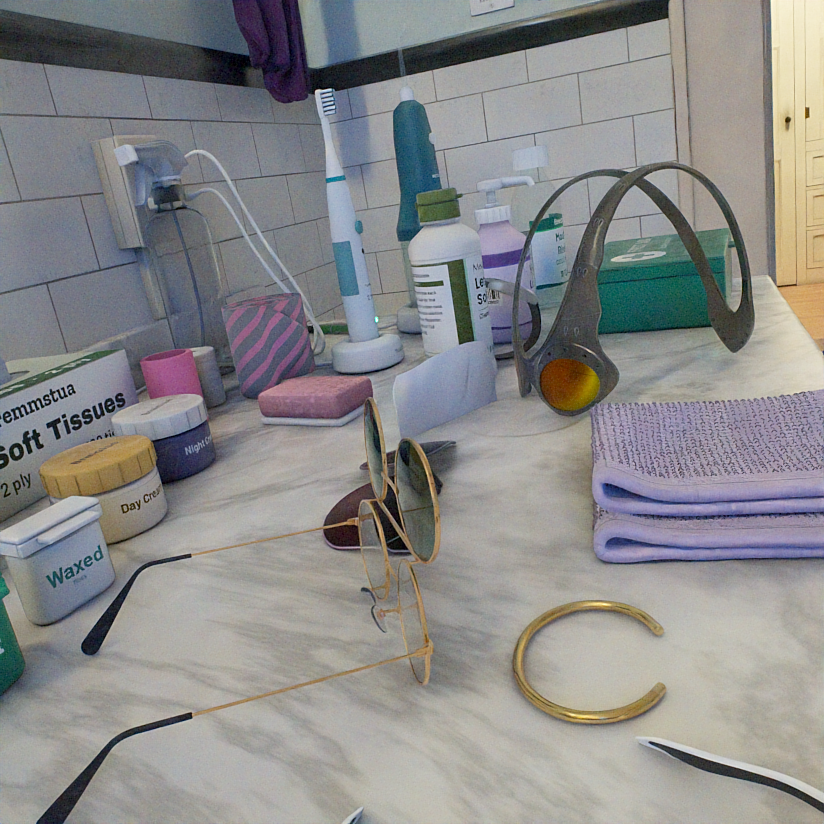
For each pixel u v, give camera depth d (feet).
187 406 1.653
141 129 2.816
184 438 1.638
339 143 4.311
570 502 1.239
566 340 1.578
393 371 2.294
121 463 1.353
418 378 1.661
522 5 3.827
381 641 0.948
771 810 0.625
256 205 3.559
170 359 1.961
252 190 3.533
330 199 2.250
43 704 0.934
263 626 1.026
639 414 1.292
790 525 0.986
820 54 14.198
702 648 0.836
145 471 1.398
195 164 3.123
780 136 14.822
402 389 1.638
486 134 4.045
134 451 1.388
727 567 0.982
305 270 3.990
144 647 1.023
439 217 1.899
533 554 1.095
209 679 0.929
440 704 0.817
